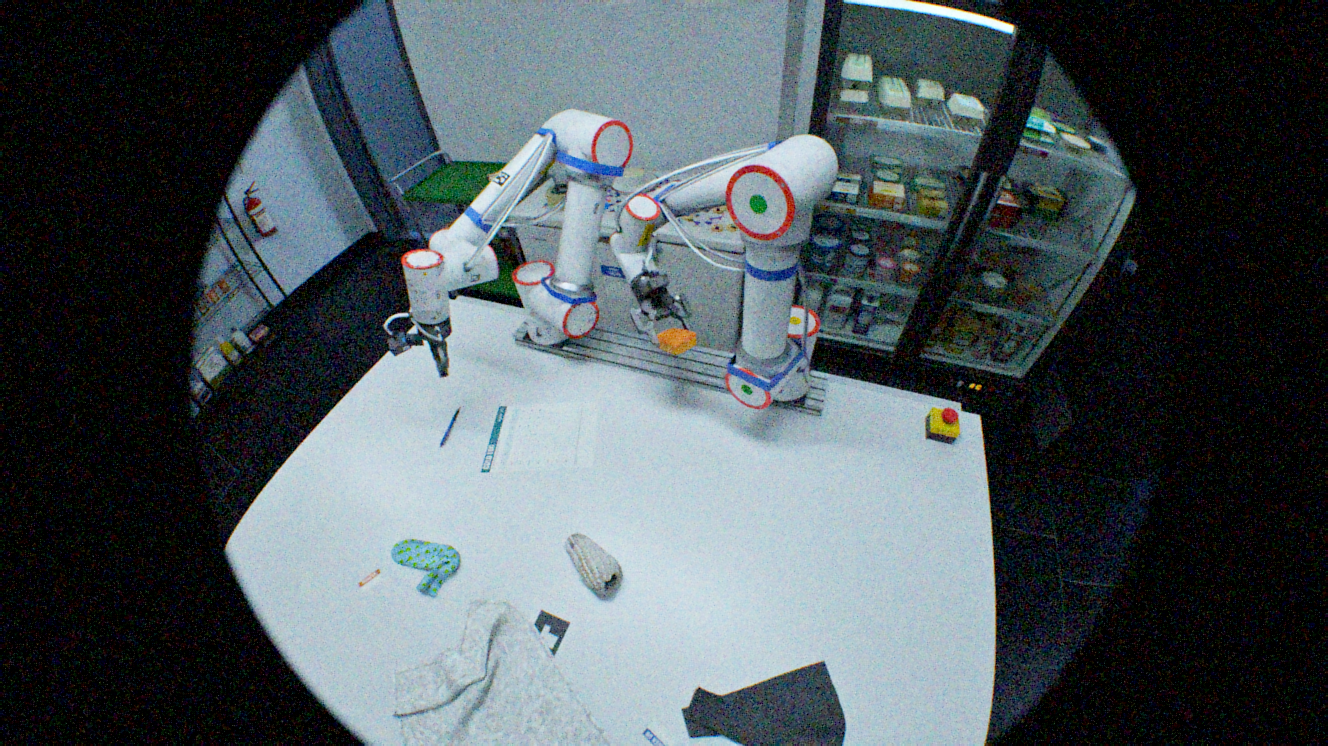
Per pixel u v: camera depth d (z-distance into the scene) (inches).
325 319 116.23
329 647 29.61
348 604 32.19
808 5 63.48
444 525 37.19
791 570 33.73
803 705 27.23
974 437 41.12
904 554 33.97
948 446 40.62
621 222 37.20
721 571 33.95
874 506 37.00
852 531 35.61
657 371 47.36
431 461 41.79
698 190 34.63
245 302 106.81
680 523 36.80
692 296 82.19
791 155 23.77
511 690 28.26
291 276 119.72
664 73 79.06
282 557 34.63
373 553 35.33
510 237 92.96
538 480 40.08
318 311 119.16
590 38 77.71
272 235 110.43
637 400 46.12
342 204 130.64
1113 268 50.08
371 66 119.44
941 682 27.32
